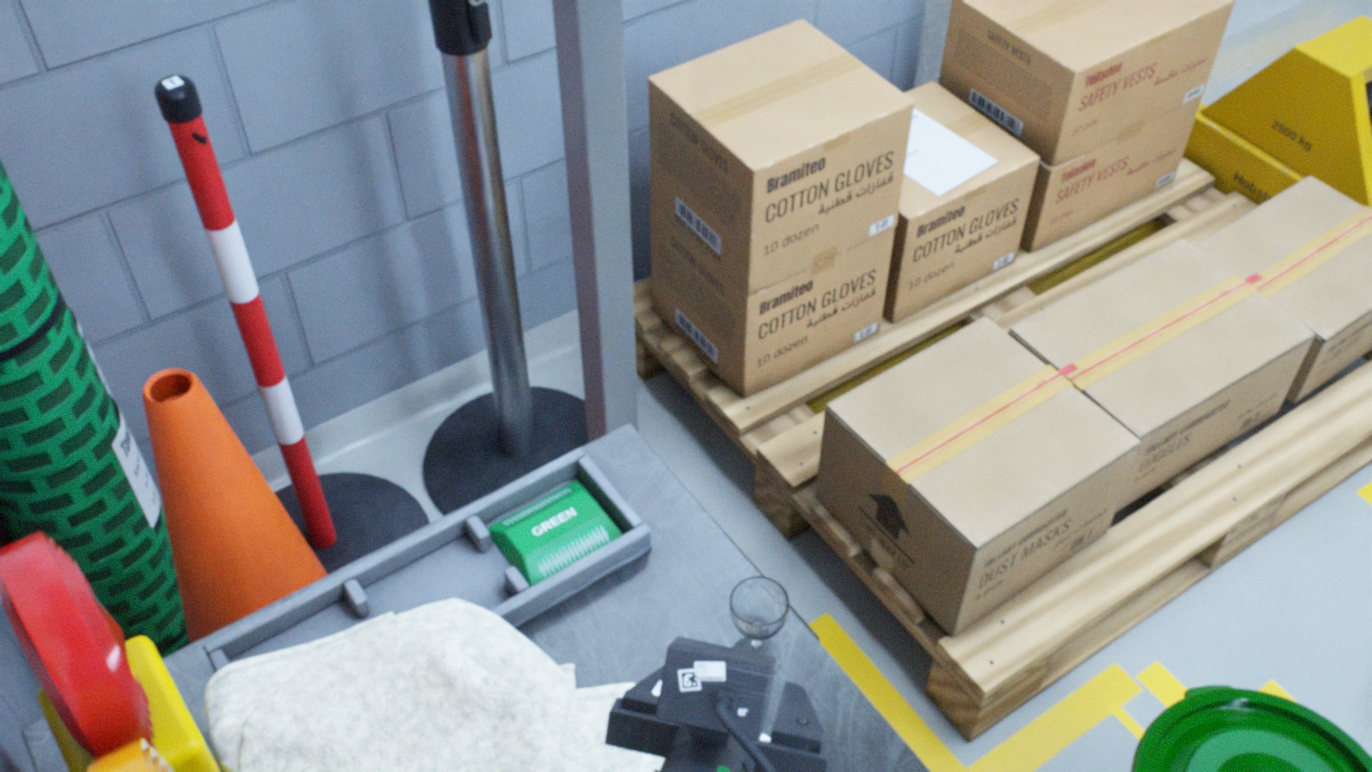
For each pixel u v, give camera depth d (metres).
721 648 0.818
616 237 1.419
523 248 2.265
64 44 1.603
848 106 1.955
